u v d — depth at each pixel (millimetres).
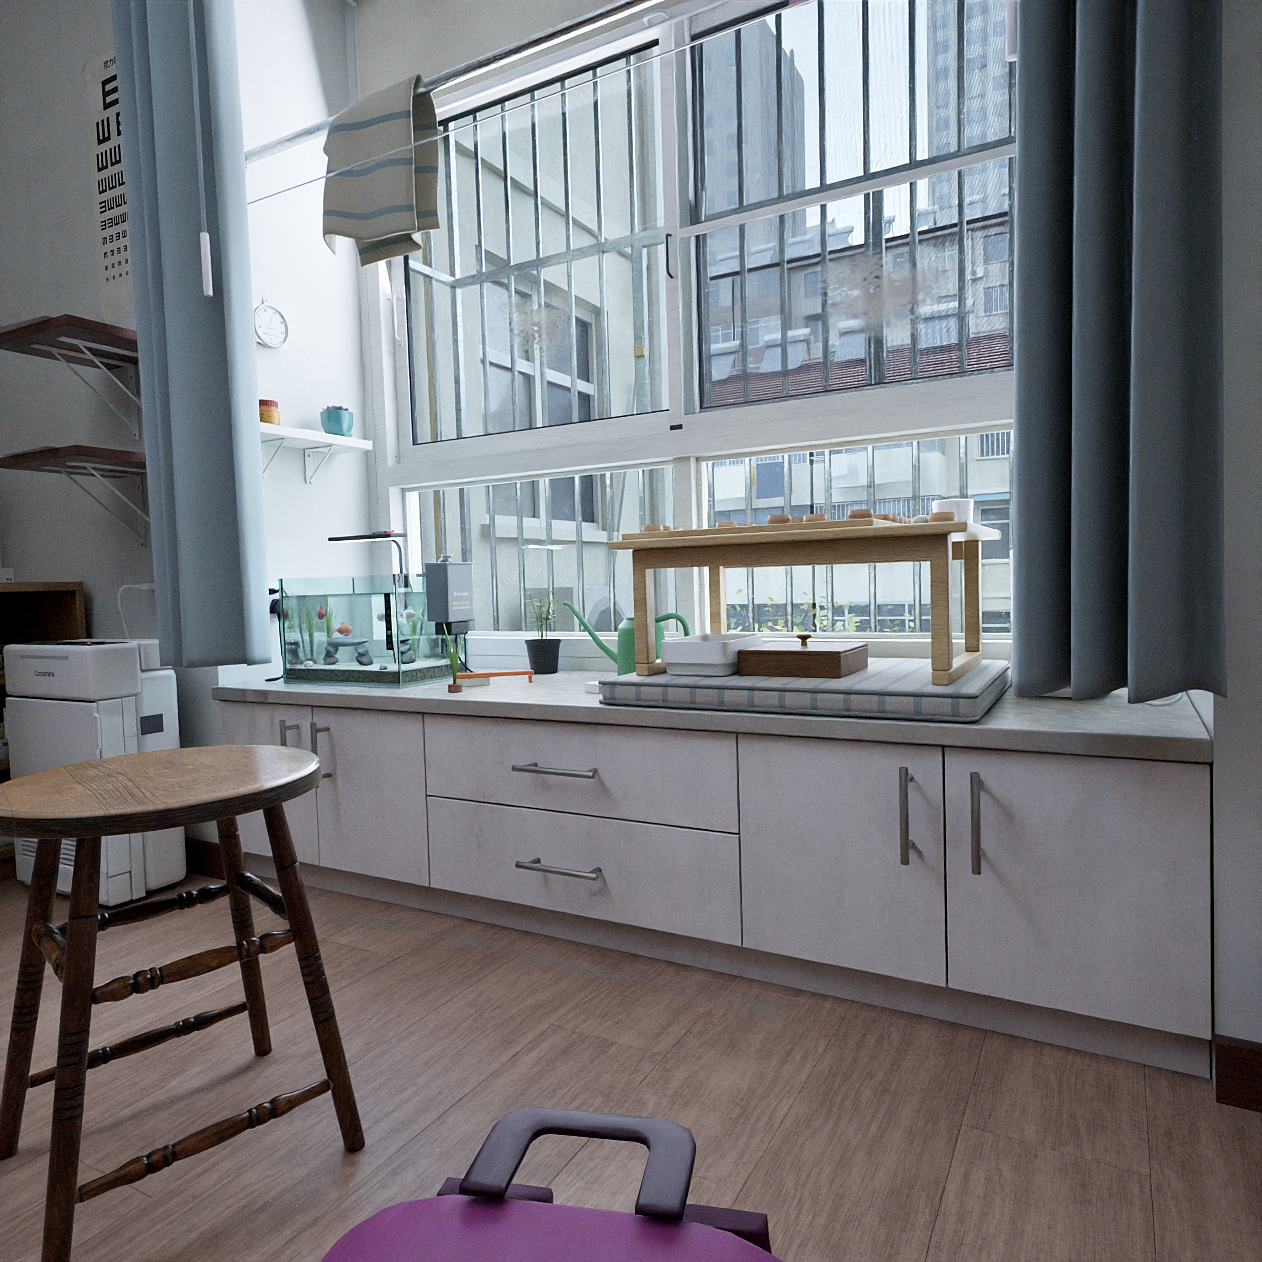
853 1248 852
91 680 1775
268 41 2102
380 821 1743
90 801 883
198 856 2030
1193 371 1028
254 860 2017
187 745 2045
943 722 1202
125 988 881
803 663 1396
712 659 1432
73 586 2149
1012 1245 851
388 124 1745
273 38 2114
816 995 1357
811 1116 1057
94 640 2042
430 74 2143
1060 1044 1199
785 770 1317
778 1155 988
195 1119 1093
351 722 1766
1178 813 1072
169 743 1915
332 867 1819
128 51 1767
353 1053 1232
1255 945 1049
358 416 2340
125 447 2093
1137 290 921
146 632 2097
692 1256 335
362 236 1800
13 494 2346
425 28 2142
